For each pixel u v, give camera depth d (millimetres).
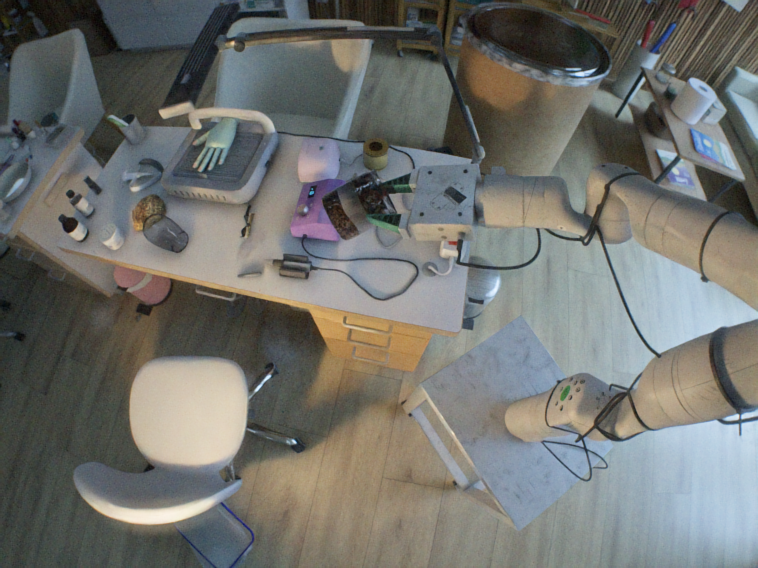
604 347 1501
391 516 1224
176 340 1514
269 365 1416
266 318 1565
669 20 1844
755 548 1035
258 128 936
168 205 902
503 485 698
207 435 895
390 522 1214
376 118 2111
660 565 1068
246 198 872
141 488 733
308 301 784
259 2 2151
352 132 2055
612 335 1525
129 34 2391
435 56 2380
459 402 779
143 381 946
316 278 808
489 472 711
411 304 782
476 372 807
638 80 1896
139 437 882
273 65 1290
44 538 1084
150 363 979
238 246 844
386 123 2090
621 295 384
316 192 830
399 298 788
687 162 1833
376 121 2098
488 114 1206
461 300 786
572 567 1105
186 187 853
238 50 544
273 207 892
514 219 438
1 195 945
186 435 894
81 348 1481
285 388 1436
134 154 998
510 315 1573
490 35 1040
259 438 1346
